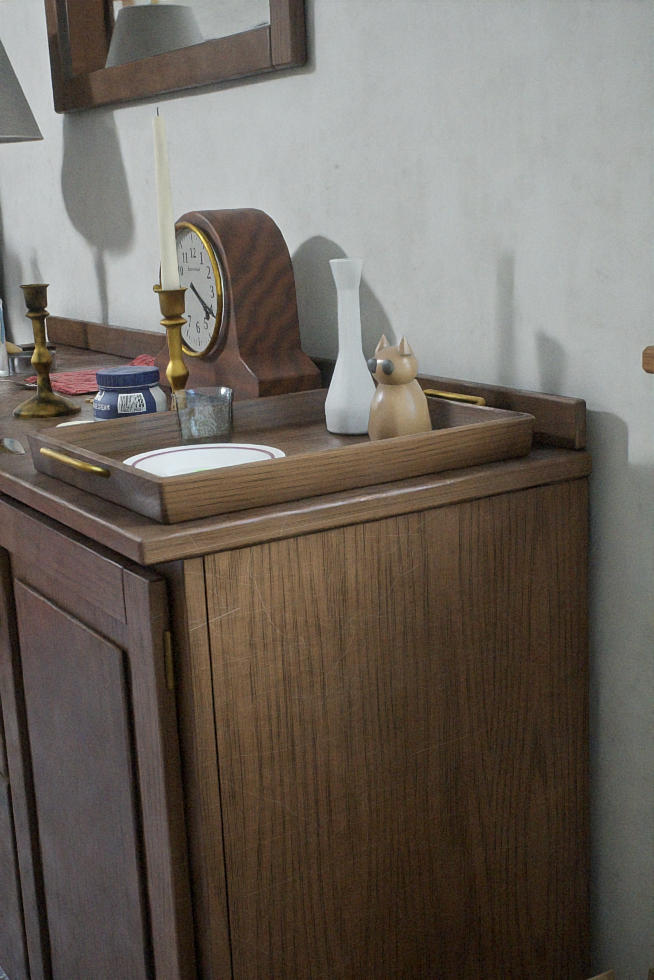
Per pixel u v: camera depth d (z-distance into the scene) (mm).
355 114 1562
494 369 1412
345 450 1138
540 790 1316
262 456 1205
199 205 1948
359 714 1181
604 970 1414
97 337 2282
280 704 1134
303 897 1182
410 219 1500
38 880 1525
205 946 1149
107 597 1167
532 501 1247
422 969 1272
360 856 1209
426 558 1192
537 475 1232
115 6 2056
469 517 1210
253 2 1696
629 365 1238
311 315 1722
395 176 1512
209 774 1108
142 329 2200
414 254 1504
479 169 1381
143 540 1032
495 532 1230
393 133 1502
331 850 1190
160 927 1181
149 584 1081
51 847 1448
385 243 1550
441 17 1396
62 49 2253
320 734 1162
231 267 1571
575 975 1388
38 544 1312
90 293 2374
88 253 2352
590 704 1363
